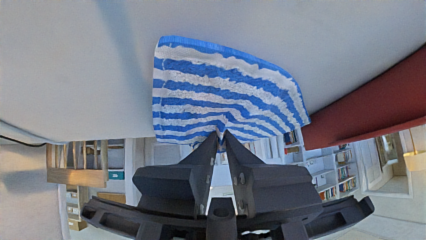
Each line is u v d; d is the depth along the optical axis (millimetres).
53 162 525
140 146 1963
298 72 70
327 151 2178
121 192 1835
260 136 179
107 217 53
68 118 89
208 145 94
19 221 210
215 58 52
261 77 65
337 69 64
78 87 56
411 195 846
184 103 80
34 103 53
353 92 91
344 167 2036
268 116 124
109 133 154
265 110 93
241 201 70
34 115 67
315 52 52
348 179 1938
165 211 51
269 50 53
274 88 74
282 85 72
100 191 1779
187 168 52
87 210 54
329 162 2117
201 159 78
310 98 108
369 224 1303
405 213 865
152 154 2067
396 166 2382
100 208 54
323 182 2157
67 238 452
